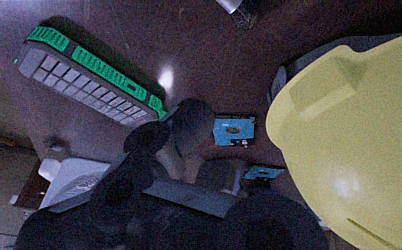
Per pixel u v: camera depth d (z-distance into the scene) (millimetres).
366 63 156
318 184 174
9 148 3375
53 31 221
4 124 2790
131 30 217
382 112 140
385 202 137
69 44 232
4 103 2305
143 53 241
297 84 189
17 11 214
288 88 198
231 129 347
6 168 3269
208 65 244
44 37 215
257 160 456
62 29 226
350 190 152
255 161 462
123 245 54
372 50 155
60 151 568
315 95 171
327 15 180
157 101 301
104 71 253
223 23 198
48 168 525
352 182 150
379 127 140
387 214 138
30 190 2699
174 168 82
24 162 3394
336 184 160
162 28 210
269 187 582
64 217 51
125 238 50
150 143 77
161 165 76
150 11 197
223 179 430
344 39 180
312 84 176
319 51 194
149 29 213
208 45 221
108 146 494
